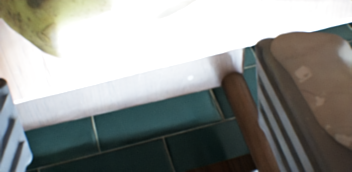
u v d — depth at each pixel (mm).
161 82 667
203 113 851
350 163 51
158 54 234
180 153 799
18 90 226
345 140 53
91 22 148
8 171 73
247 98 663
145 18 153
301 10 238
